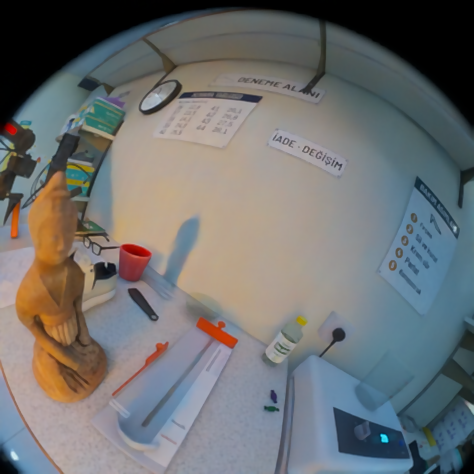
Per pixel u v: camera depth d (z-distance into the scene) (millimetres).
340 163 362
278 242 483
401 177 303
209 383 310
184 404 243
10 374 67
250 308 554
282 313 528
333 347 503
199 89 384
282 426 310
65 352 134
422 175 260
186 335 403
